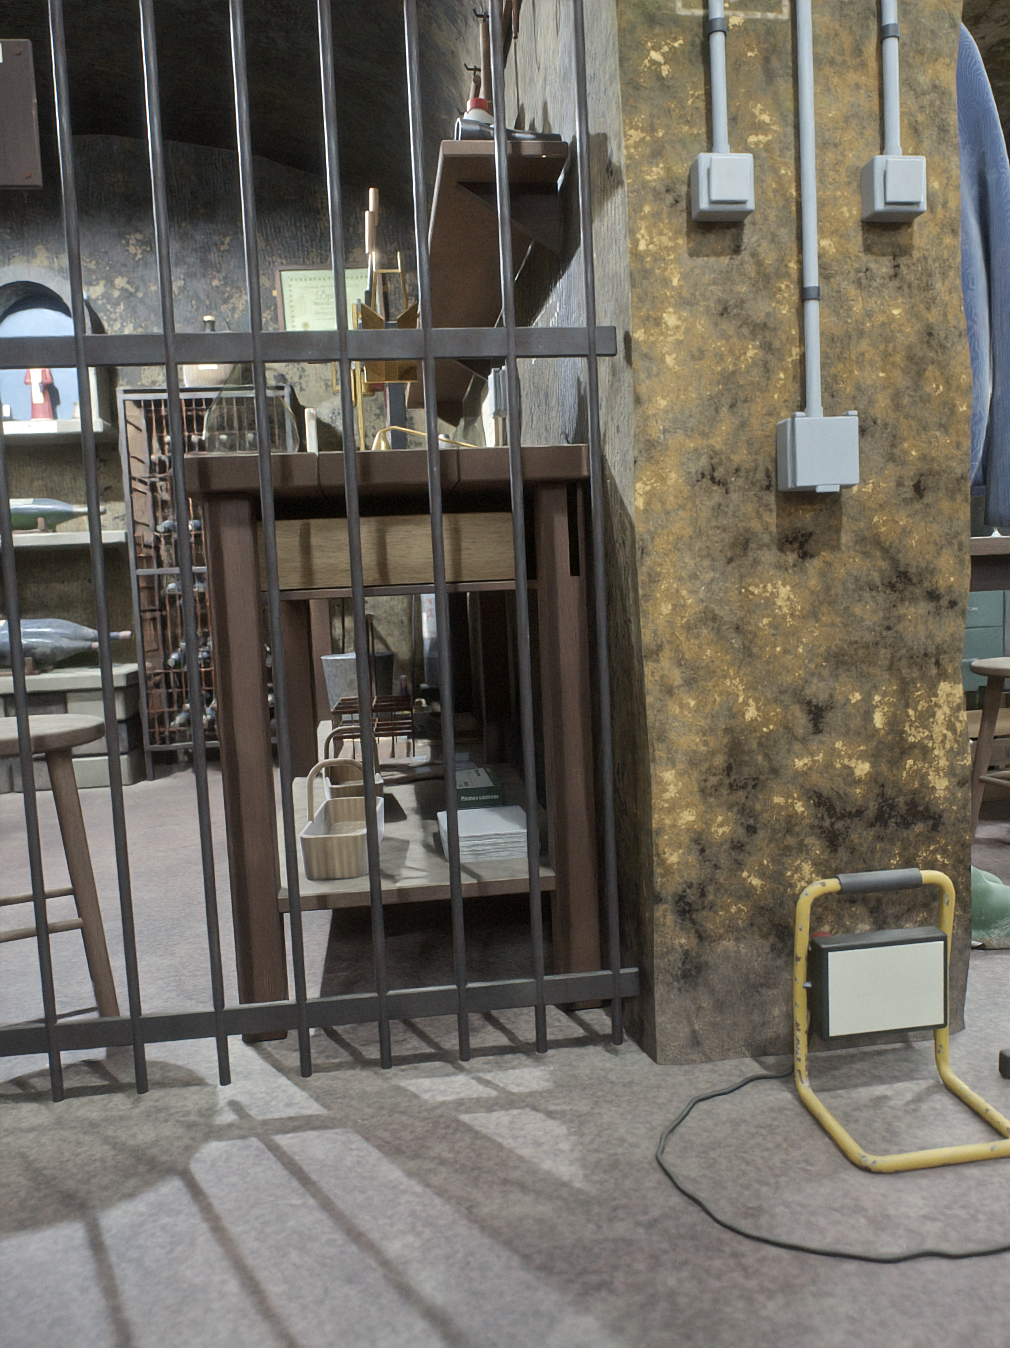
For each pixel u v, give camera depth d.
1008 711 2.894
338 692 3.282
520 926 2.028
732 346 1.339
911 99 1.342
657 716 1.378
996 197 1.423
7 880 2.544
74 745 1.578
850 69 1.327
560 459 1.494
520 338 1.342
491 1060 1.458
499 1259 1.022
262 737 1.511
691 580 1.360
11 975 1.880
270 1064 1.476
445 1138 1.255
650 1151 1.205
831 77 1.325
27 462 4.099
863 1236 1.029
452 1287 0.983
